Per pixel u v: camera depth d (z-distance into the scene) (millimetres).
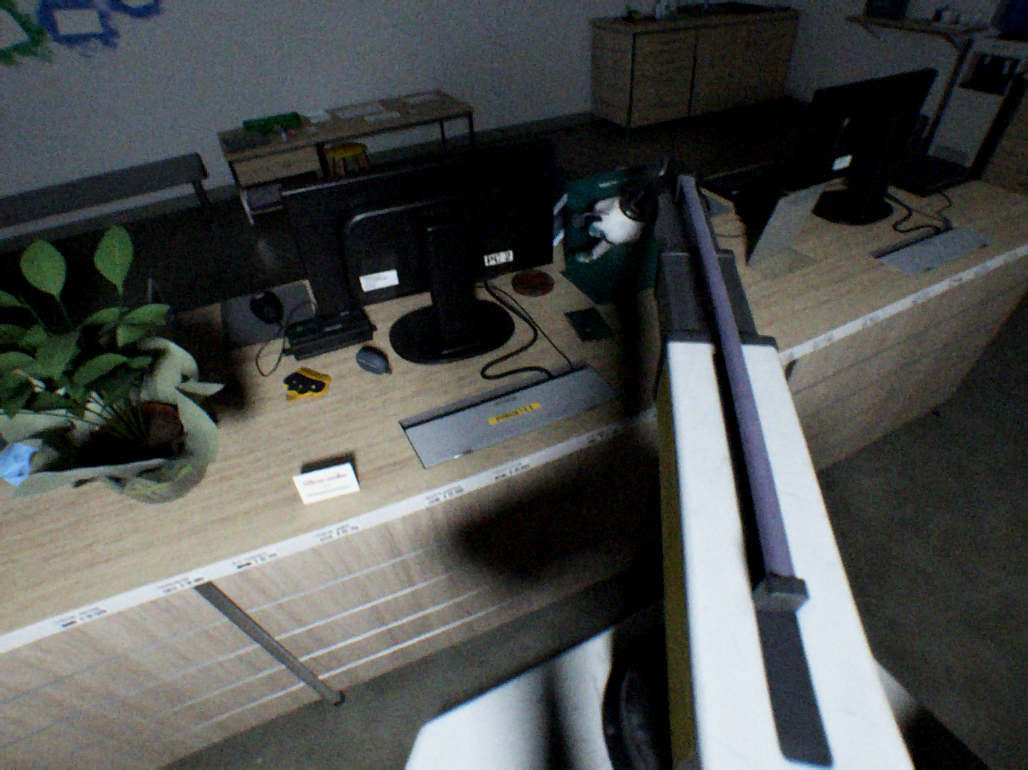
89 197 3187
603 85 4367
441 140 4311
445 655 1389
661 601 442
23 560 757
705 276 593
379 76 3880
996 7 3213
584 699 383
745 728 251
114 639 789
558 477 992
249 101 3639
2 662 722
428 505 852
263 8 3338
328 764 1194
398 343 1115
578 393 986
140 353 832
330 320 1147
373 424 957
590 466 1014
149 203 3755
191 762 1210
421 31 3802
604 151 4189
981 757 1124
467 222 986
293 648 1022
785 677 265
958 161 3439
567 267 1298
